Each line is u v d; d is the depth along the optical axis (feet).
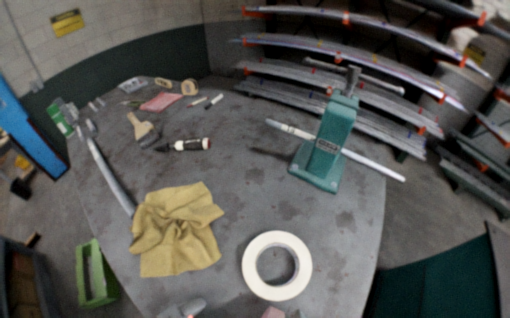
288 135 1.691
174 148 1.602
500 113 2.221
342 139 0.900
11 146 3.304
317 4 4.836
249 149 1.558
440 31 2.694
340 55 4.458
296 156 1.411
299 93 7.515
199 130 1.793
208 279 0.818
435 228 3.111
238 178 1.330
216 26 8.412
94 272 2.374
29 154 3.389
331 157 1.035
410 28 3.497
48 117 3.955
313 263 0.861
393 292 1.775
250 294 0.760
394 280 1.941
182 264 0.827
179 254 0.877
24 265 1.707
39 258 2.305
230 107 2.122
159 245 0.902
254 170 1.383
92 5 3.435
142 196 1.210
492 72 1.919
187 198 1.193
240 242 0.979
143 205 0.967
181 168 1.415
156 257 0.882
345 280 0.761
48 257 2.599
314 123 1.843
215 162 1.455
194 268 0.838
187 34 8.222
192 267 0.838
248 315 0.677
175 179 1.332
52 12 2.317
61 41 3.207
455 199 3.590
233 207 1.154
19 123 2.754
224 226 1.056
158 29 6.614
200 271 0.849
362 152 1.500
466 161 4.299
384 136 5.417
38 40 2.411
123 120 2.104
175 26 7.297
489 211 2.773
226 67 10.331
